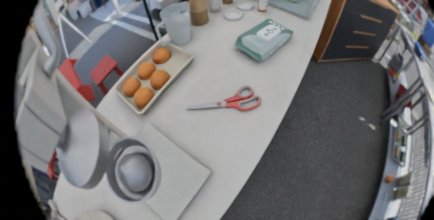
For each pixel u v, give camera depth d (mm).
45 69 68
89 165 99
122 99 508
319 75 1692
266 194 1148
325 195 1101
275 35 566
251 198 1136
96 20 2679
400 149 997
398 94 1239
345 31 1345
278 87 524
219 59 581
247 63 572
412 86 850
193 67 566
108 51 1986
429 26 545
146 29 2156
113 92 524
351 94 1575
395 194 779
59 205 258
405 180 728
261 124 465
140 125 463
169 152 400
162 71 516
